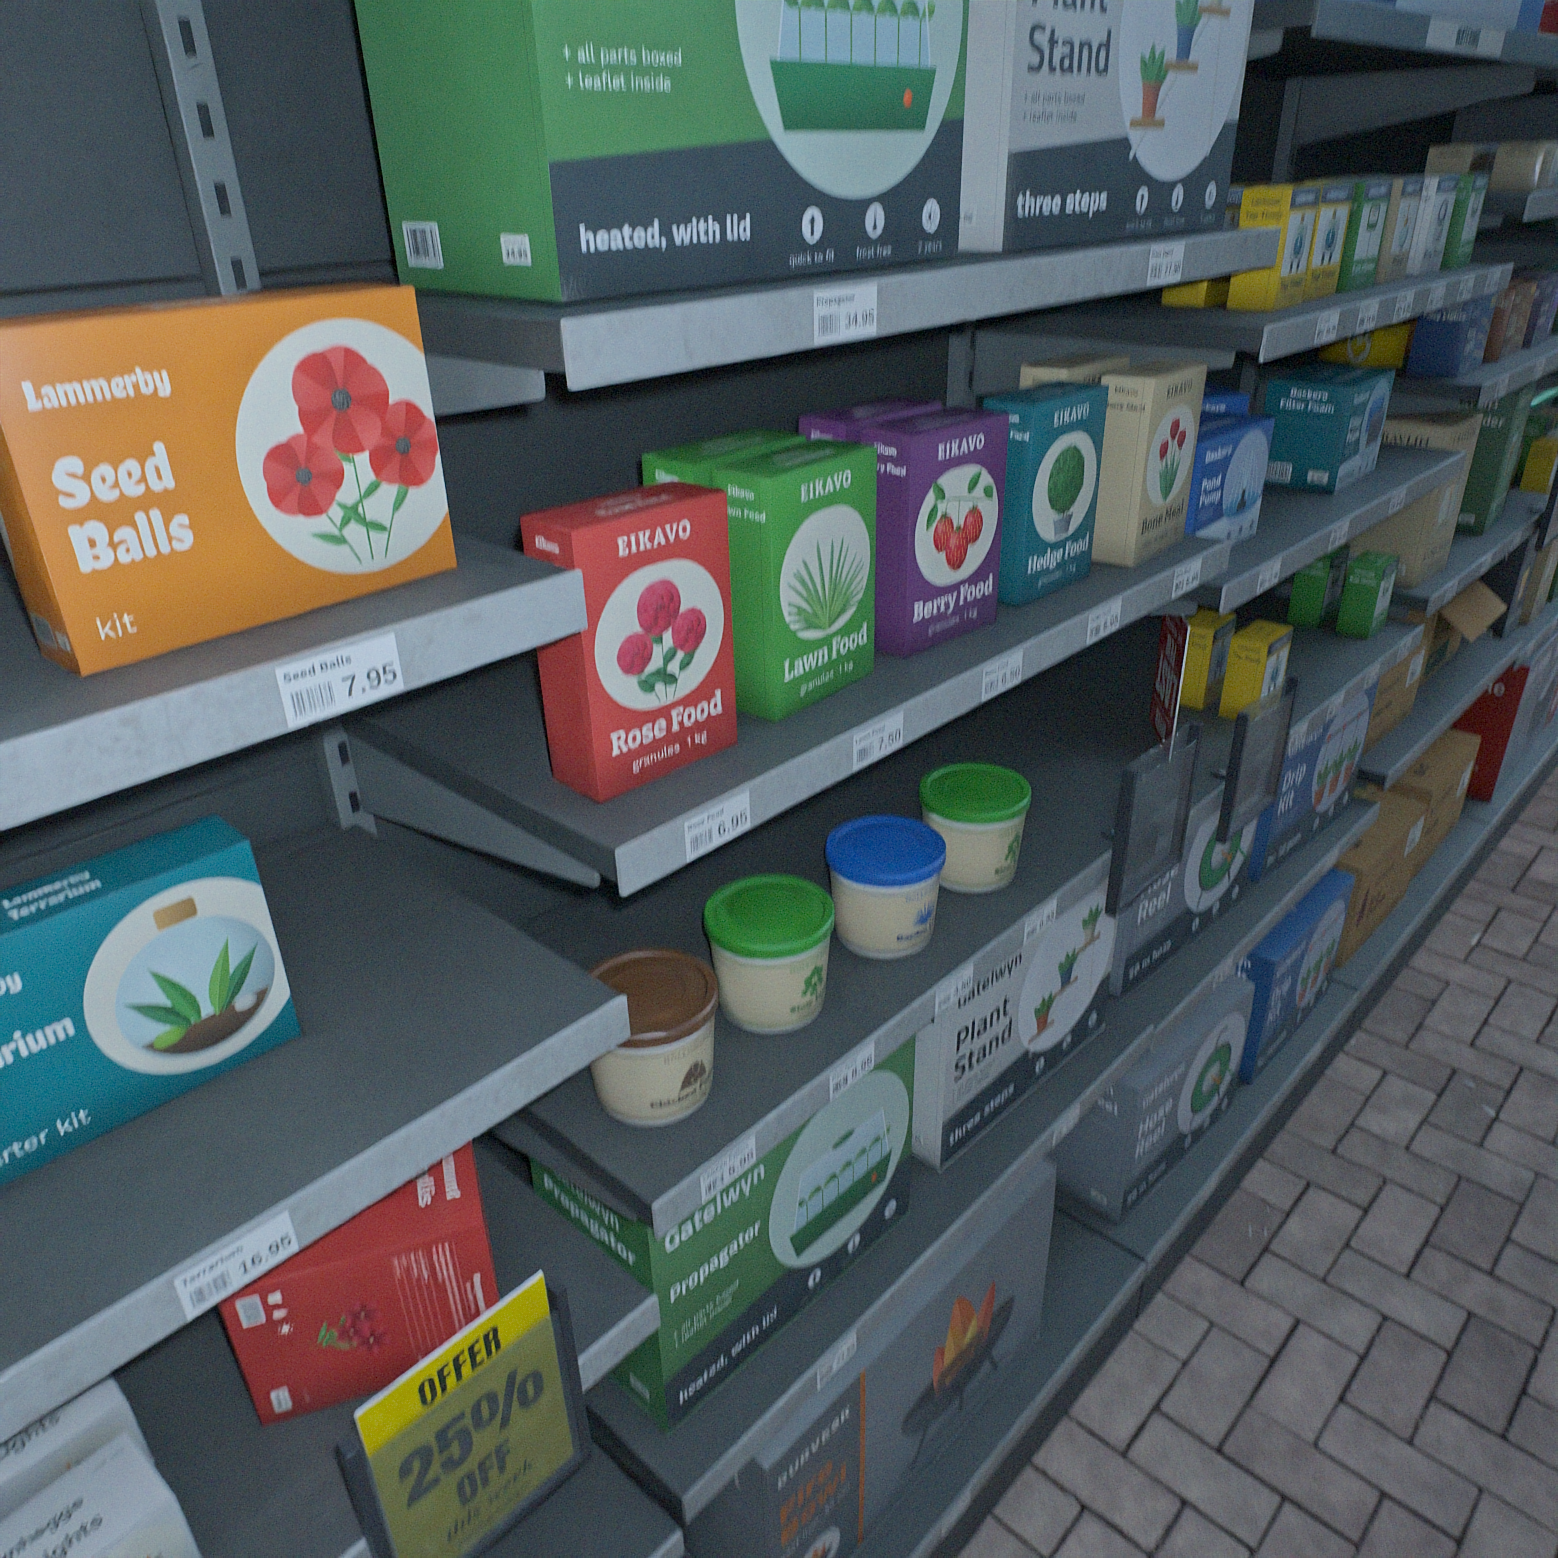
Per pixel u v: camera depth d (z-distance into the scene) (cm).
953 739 172.0
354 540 65.7
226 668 57.8
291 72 88.3
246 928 76.7
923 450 102.0
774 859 143.5
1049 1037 162.3
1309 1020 246.8
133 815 96.6
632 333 67.7
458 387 74.1
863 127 83.6
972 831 131.2
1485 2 153.4
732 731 93.7
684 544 83.9
